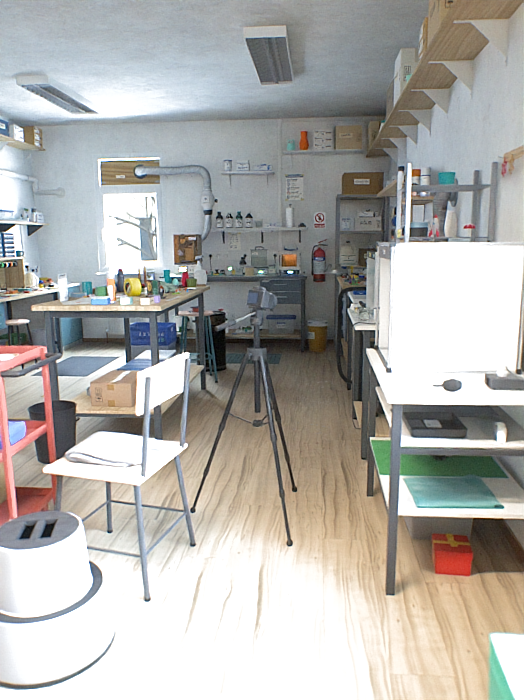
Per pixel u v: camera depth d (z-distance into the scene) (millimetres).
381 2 3503
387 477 2362
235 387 2613
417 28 3939
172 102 5990
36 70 4804
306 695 1632
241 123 6883
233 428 4007
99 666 1751
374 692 1640
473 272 2191
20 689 1658
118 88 5415
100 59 4546
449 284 2208
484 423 2220
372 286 3935
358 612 2001
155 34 4015
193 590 2139
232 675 1712
